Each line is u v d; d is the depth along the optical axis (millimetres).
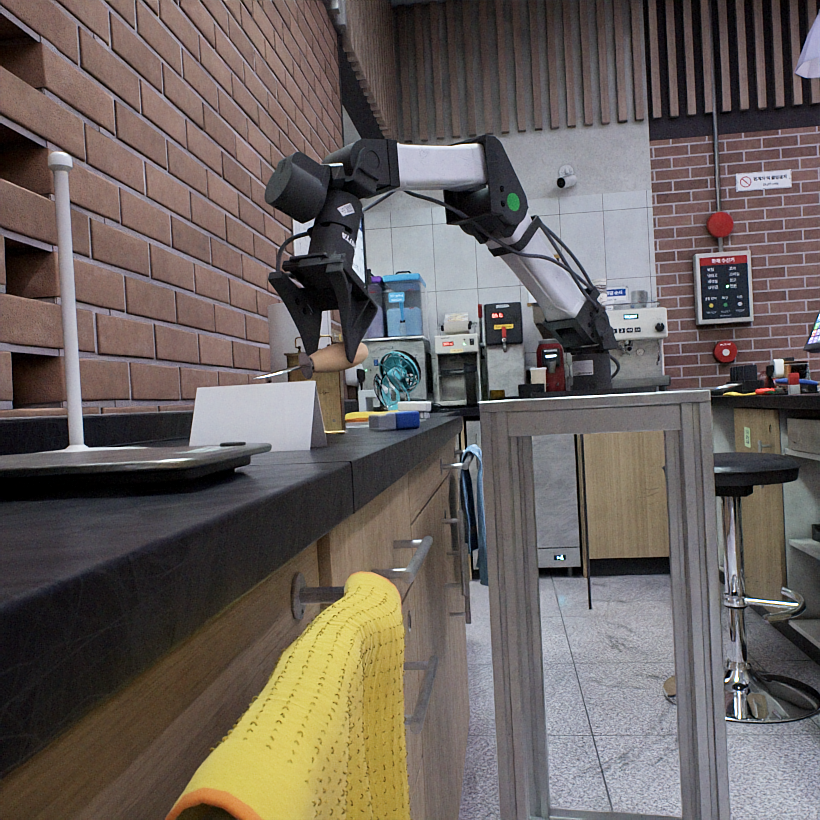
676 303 4683
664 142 4672
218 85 1755
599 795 1897
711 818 1137
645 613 3426
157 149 1410
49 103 1070
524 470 1536
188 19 1598
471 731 2302
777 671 2653
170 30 1501
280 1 2310
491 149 1143
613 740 2193
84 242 1144
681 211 4669
